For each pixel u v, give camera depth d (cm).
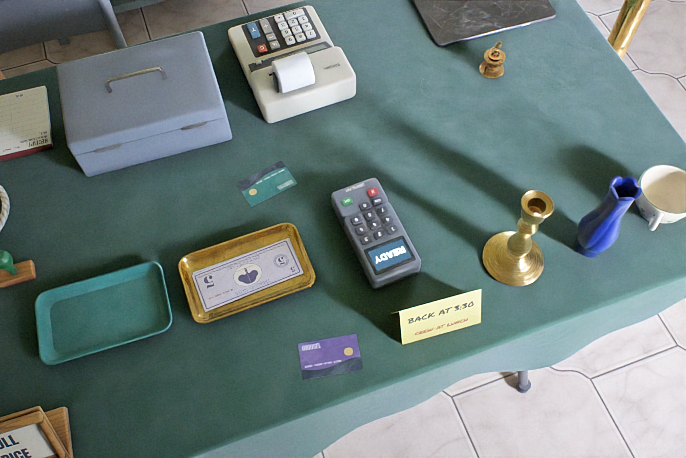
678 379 168.6
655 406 165.4
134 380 94.6
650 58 221.7
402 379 94.4
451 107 118.1
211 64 112.3
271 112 113.7
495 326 97.8
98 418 92.0
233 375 94.7
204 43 114.4
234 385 94.0
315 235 105.7
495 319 98.4
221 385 94.1
